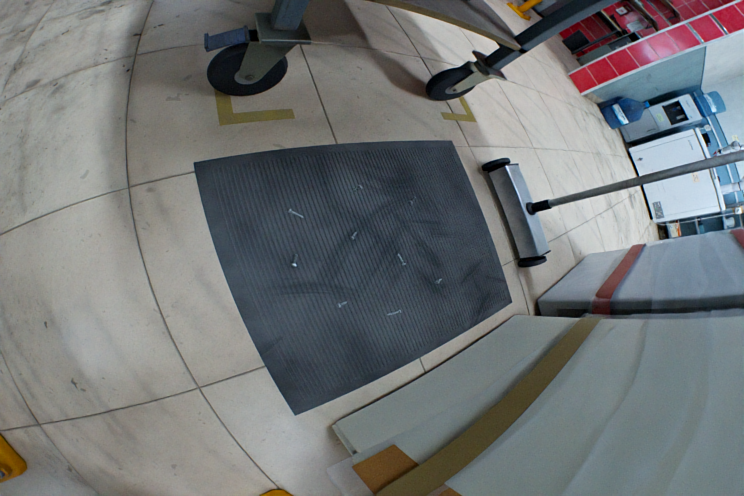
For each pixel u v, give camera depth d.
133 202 0.337
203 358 0.358
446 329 0.582
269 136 0.464
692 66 0.888
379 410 0.425
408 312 0.542
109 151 0.314
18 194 0.203
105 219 0.309
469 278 0.637
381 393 0.490
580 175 1.131
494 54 0.513
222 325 0.383
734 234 0.431
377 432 0.360
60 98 0.236
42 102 0.209
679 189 1.695
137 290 0.325
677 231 2.075
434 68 0.735
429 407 0.396
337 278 0.484
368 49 0.621
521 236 0.701
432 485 0.215
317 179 0.495
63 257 0.261
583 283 0.712
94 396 0.243
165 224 0.362
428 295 0.571
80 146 0.281
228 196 0.413
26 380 0.163
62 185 0.263
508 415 0.303
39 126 0.217
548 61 1.433
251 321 0.404
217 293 0.389
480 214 0.693
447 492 0.202
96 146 0.299
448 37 0.835
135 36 0.313
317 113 0.518
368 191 0.543
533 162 0.899
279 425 0.389
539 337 0.508
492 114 0.831
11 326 0.171
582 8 0.285
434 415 0.370
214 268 0.392
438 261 0.598
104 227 0.307
